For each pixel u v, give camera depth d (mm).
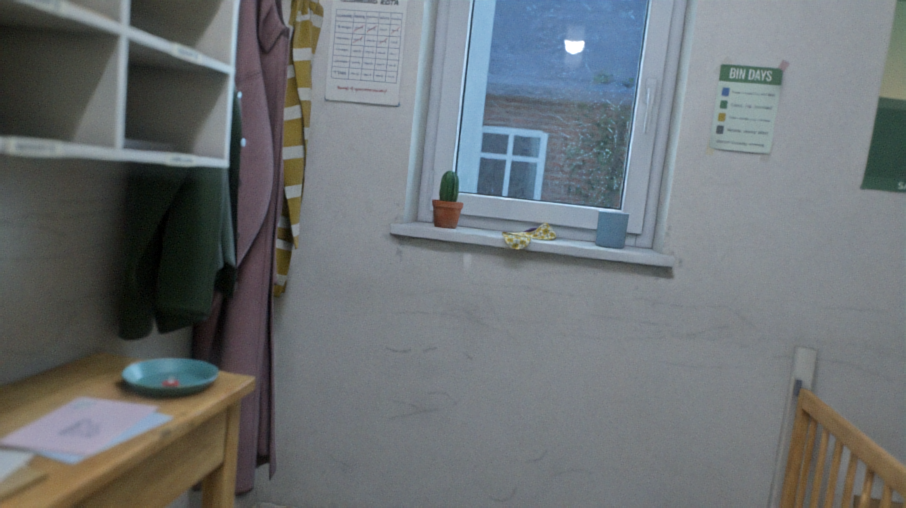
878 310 1600
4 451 721
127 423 839
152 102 1036
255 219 1381
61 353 1072
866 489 1245
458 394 1801
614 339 1715
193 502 1565
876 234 1584
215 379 1053
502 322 1761
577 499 1774
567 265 1716
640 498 1745
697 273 1663
